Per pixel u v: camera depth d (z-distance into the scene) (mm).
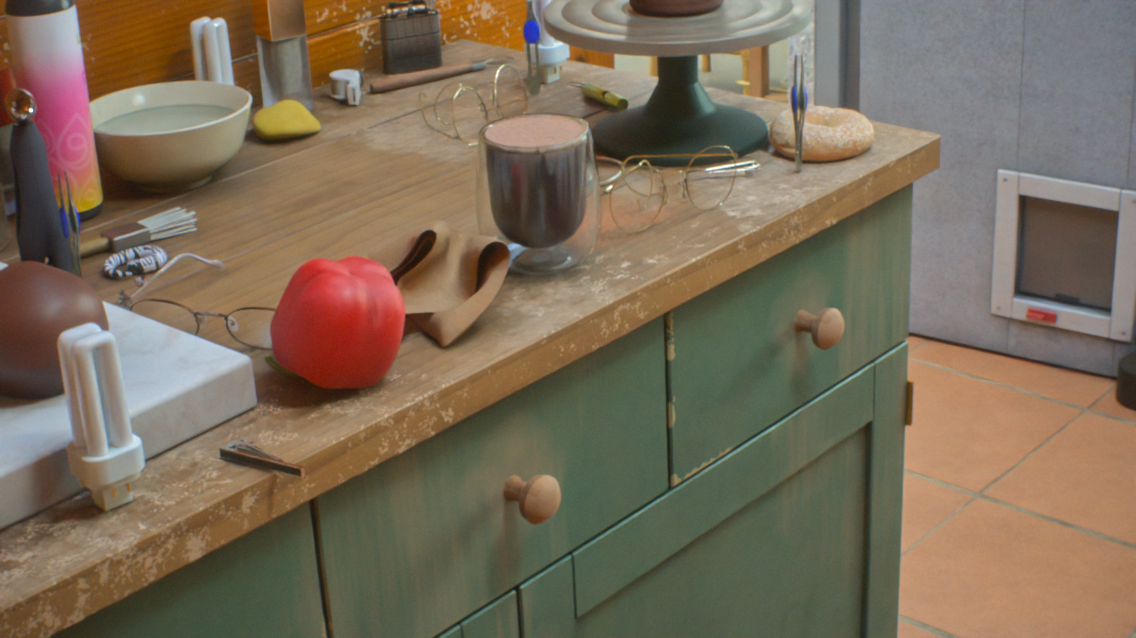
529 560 1260
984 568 2392
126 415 985
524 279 1279
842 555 1611
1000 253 2900
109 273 1314
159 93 1548
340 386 1108
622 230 1356
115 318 1160
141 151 1432
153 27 1587
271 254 1345
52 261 1311
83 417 972
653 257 1304
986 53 2800
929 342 3040
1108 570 2369
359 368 1105
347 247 1351
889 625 1699
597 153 1520
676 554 1409
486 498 1209
